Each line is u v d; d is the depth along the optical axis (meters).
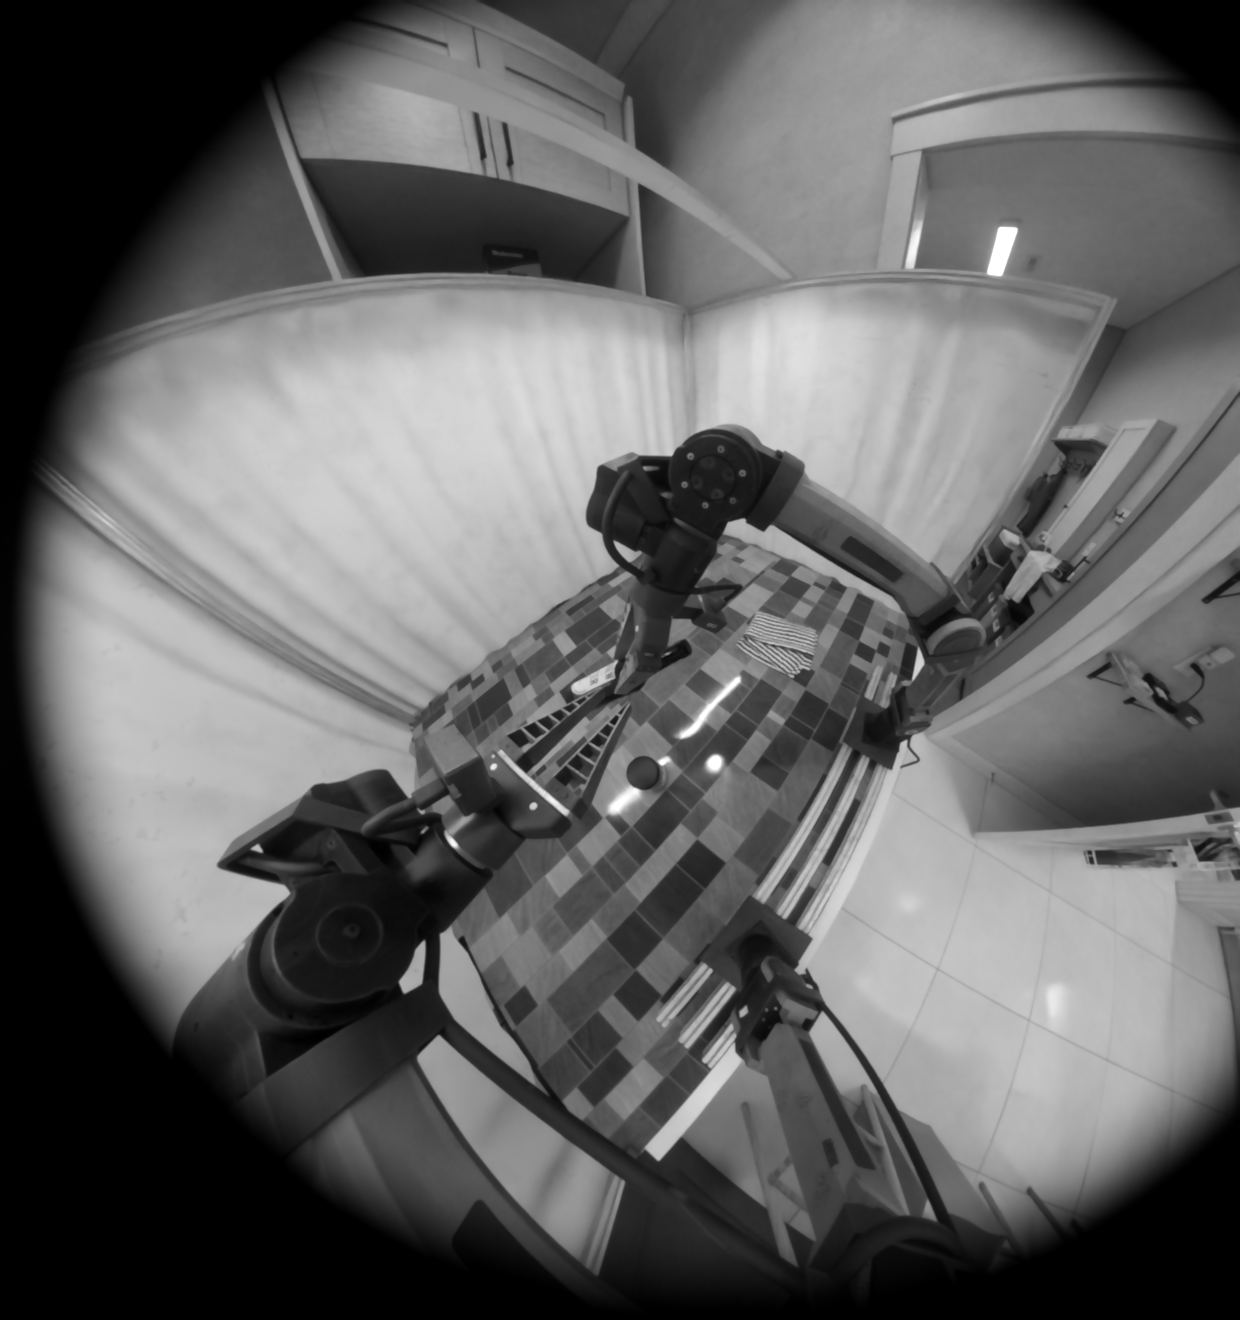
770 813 0.394
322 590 0.199
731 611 0.777
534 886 0.257
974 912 0.472
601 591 0.843
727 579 0.890
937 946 0.422
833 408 0.542
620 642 0.320
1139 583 0.246
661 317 0.492
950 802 0.845
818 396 0.542
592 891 0.272
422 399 0.233
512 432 0.420
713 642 0.691
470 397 0.302
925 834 0.766
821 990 0.391
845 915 0.586
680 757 0.472
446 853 0.070
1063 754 0.534
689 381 0.693
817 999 0.102
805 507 0.146
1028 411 0.257
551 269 0.474
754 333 0.494
